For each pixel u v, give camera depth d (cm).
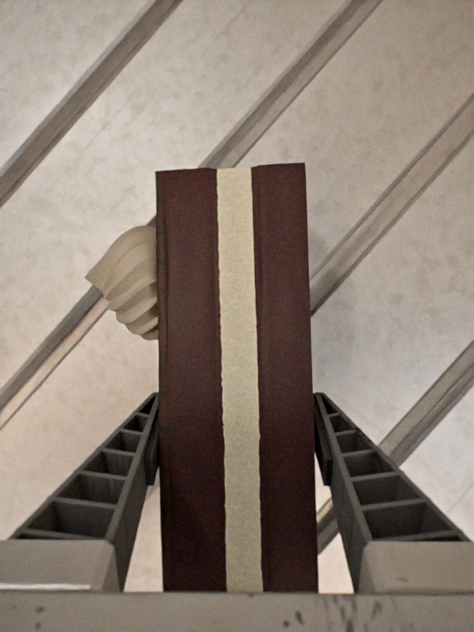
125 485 10.4
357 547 9.3
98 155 18.4
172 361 12.6
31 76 18.8
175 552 12.3
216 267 12.6
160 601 6.5
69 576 7.8
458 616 6.3
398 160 17.5
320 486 17.2
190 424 12.5
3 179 19.0
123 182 18.3
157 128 18.3
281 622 6.2
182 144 18.2
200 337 12.5
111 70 19.5
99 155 18.4
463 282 17.2
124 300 13.8
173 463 12.4
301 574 12.1
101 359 18.1
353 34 17.9
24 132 18.7
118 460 11.6
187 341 12.5
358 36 17.9
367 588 8.3
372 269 17.4
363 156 17.6
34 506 18.0
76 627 6.2
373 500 10.8
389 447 18.3
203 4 18.4
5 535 18.0
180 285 12.6
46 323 18.3
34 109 18.7
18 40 18.9
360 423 17.2
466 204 17.3
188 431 12.5
